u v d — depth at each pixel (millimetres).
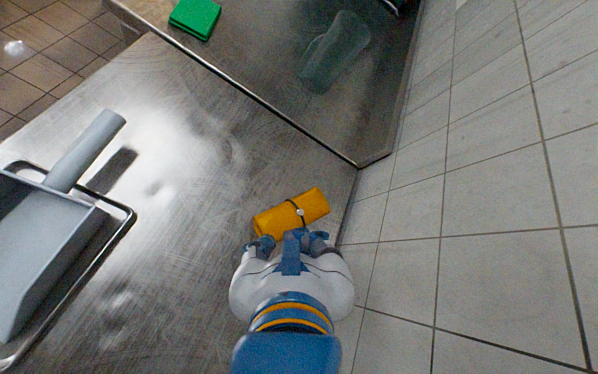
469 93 354
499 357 173
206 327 306
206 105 401
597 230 164
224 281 332
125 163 321
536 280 178
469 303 208
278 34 536
